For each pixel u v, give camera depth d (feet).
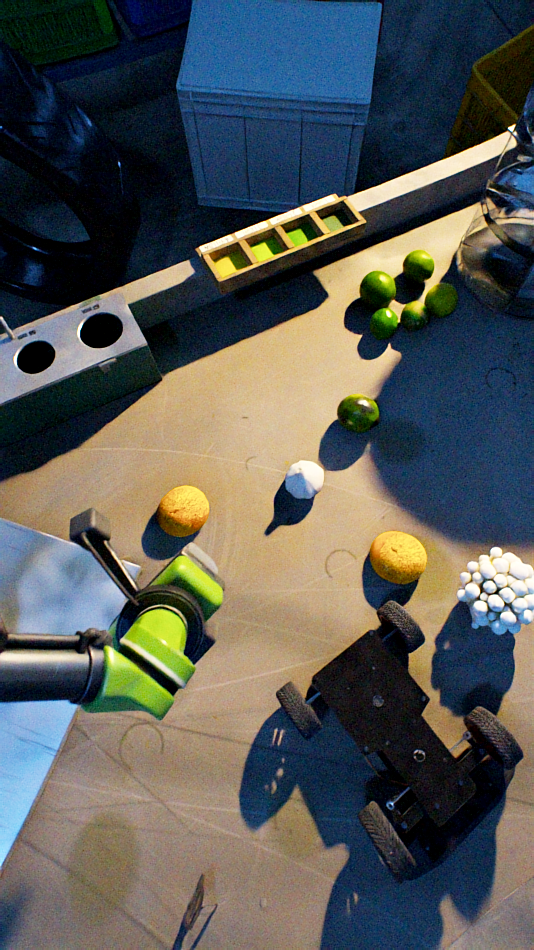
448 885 1.842
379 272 2.649
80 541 1.284
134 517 2.358
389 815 1.910
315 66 5.045
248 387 2.612
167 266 5.902
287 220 2.596
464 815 1.842
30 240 5.779
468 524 2.326
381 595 2.211
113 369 2.371
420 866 1.798
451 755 1.800
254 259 2.503
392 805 1.755
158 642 1.038
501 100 4.371
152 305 2.621
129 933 1.815
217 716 2.043
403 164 6.487
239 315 2.782
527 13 7.323
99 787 1.956
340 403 2.419
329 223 2.661
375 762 1.975
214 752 1.995
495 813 1.912
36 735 1.977
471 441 2.481
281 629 2.164
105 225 4.434
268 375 2.638
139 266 5.907
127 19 5.719
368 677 1.938
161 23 5.783
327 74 5.001
